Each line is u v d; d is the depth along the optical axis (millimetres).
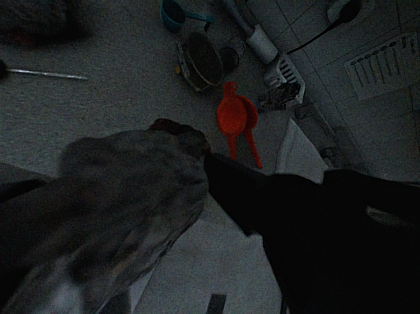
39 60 178
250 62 432
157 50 267
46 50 182
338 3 347
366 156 866
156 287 1000
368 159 885
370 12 342
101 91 211
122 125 222
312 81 571
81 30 205
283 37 473
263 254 1664
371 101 563
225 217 316
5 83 161
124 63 233
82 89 199
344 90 560
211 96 330
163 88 266
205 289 1207
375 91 524
